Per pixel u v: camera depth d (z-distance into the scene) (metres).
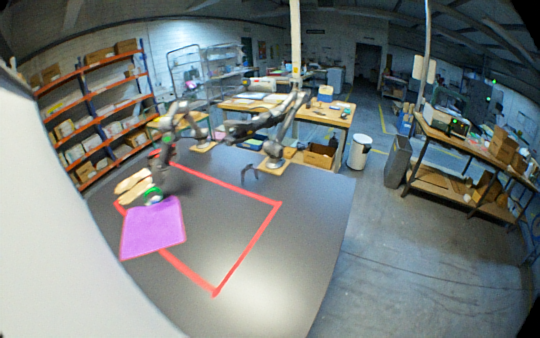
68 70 1.626
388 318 0.829
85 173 2.151
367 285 1.088
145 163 1.220
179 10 2.998
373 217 1.605
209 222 0.770
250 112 1.919
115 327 0.153
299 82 2.049
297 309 0.462
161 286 0.525
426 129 1.270
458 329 0.445
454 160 2.243
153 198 0.908
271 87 2.172
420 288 0.921
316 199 0.839
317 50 7.082
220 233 0.721
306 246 0.647
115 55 2.138
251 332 0.411
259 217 0.780
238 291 0.524
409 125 2.896
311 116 1.556
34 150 0.274
